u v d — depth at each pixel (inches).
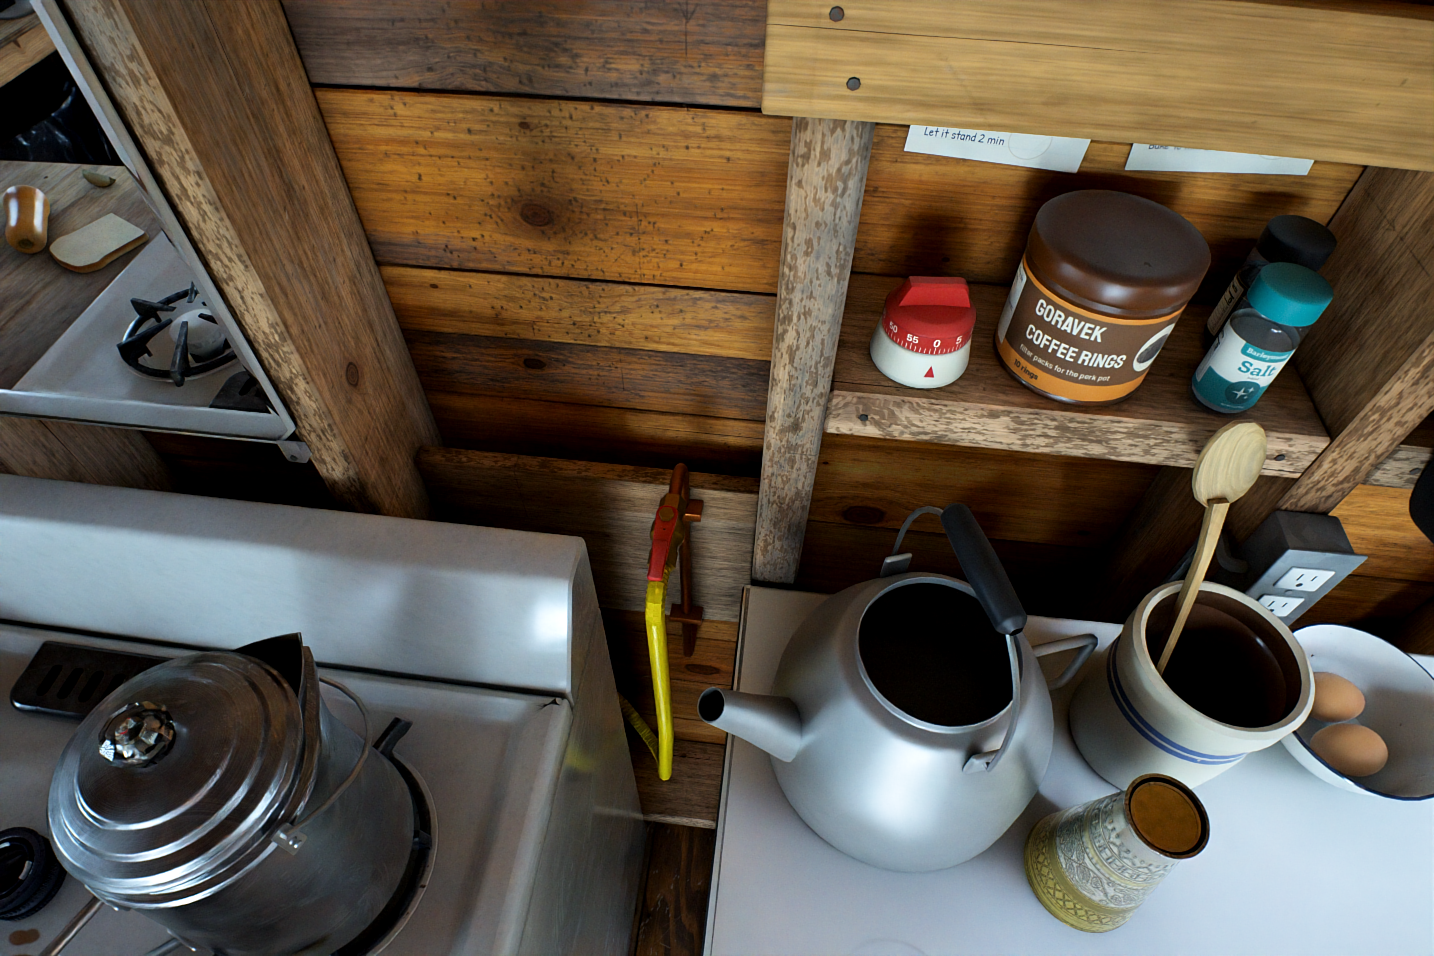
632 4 20.40
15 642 27.96
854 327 24.21
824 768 22.04
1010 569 38.05
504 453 32.82
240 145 20.34
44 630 28.14
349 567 26.28
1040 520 34.91
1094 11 13.34
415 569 26.09
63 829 15.85
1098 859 20.78
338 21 21.56
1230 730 20.59
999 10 13.53
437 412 34.12
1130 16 13.33
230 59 19.59
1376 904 23.24
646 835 56.22
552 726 26.13
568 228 26.04
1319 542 22.89
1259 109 14.21
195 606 27.41
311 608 26.94
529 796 24.65
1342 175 21.46
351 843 19.61
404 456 31.75
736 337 28.87
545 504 33.82
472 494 33.90
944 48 14.14
